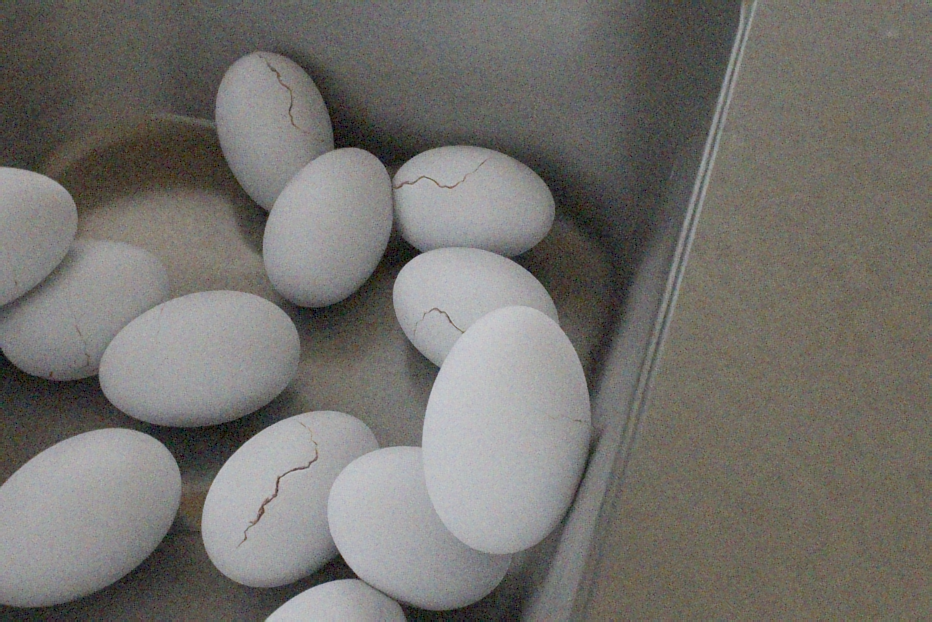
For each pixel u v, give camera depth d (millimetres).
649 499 199
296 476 293
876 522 196
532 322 256
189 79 429
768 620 184
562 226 406
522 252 380
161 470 299
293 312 381
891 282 233
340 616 267
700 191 252
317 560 297
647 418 210
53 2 403
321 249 357
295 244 357
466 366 253
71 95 423
